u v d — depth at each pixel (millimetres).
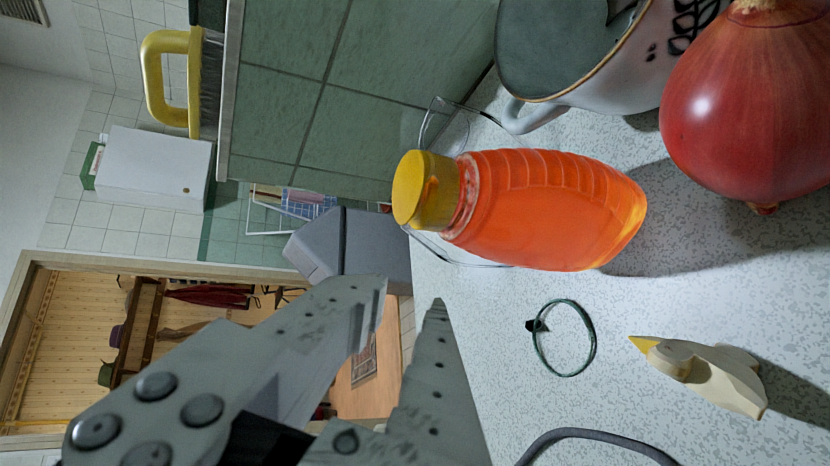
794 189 156
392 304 3004
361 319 122
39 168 2302
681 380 190
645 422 236
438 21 387
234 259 2500
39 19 2227
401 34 396
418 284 530
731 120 148
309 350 97
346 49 407
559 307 306
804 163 145
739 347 198
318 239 2027
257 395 88
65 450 59
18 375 3416
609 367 262
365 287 128
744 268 201
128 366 3734
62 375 3527
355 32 391
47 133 2397
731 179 161
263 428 75
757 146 146
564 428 282
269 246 2620
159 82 479
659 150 249
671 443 222
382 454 69
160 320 3989
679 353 193
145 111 2684
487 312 387
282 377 85
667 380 228
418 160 213
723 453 199
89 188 2312
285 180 595
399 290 2332
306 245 1995
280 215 2741
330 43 400
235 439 72
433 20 385
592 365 274
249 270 2502
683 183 233
